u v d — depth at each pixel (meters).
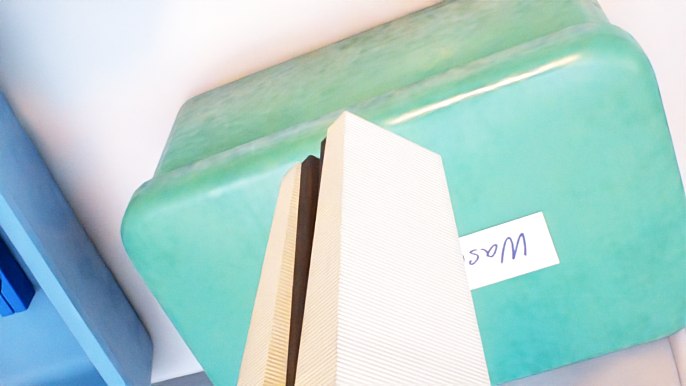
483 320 0.257
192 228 0.244
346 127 0.085
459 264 0.081
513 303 0.253
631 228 0.238
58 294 0.291
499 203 0.236
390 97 0.231
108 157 0.321
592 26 0.220
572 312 0.254
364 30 0.292
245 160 0.236
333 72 0.269
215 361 0.270
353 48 0.277
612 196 0.233
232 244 0.246
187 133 0.276
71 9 0.291
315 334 0.070
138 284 0.352
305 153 0.231
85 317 0.299
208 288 0.255
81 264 0.319
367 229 0.077
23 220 0.279
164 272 0.252
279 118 0.258
